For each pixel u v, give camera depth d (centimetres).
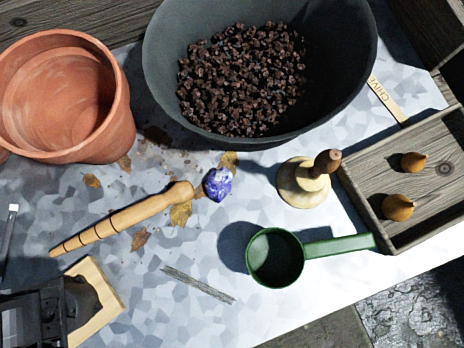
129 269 44.2
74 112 47.7
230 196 46.4
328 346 118.8
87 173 47.4
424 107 49.3
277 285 38.8
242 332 42.3
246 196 46.4
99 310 40.7
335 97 43.5
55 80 42.0
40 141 40.0
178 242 45.0
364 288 43.4
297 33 48.8
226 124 44.4
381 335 119.5
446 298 122.3
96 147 35.2
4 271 44.3
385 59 51.3
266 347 119.0
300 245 38.9
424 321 120.5
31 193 46.8
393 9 53.0
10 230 45.0
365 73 37.3
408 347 118.5
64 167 47.7
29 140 37.7
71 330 35.9
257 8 47.8
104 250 44.9
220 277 43.9
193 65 50.8
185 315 42.8
